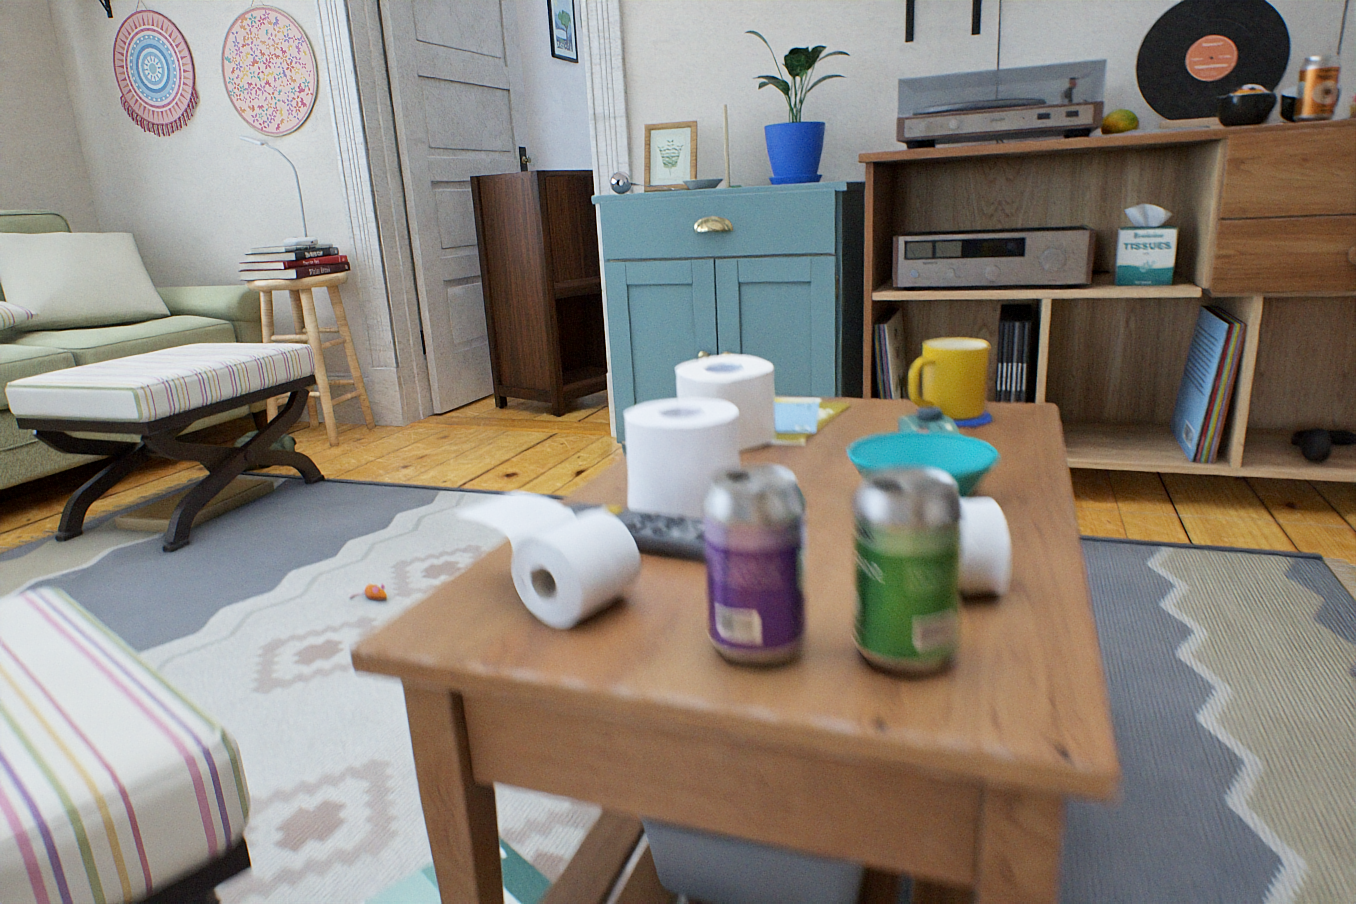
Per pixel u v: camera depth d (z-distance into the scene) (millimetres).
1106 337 2290
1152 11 2085
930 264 2057
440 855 693
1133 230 1943
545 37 4130
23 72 3179
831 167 2440
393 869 1030
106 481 2280
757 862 724
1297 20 1995
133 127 3270
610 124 2610
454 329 3376
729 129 2508
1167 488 2149
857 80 2353
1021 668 554
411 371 3208
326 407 2931
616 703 558
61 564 2032
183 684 1470
